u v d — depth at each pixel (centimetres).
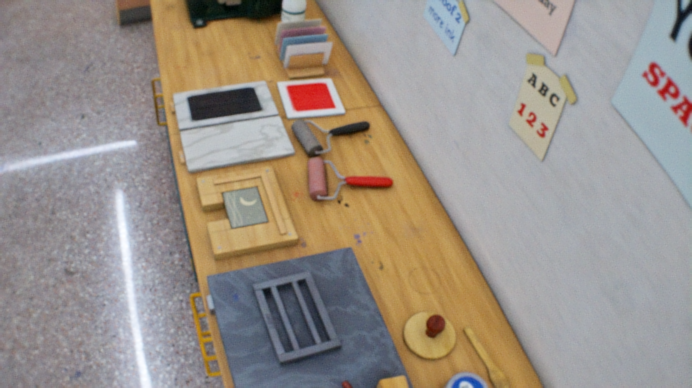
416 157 132.1
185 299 184.1
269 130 131.4
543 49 80.8
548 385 93.6
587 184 77.4
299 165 126.3
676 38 53.7
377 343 95.0
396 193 123.9
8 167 213.5
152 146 231.6
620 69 65.9
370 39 144.6
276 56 155.0
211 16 164.7
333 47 161.4
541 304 93.4
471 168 109.1
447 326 100.6
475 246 112.8
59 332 167.3
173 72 145.3
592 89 72.3
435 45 113.0
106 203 207.6
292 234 110.1
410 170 129.4
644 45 59.9
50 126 233.6
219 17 165.2
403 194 123.9
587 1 68.4
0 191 203.9
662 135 60.6
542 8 78.1
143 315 177.5
